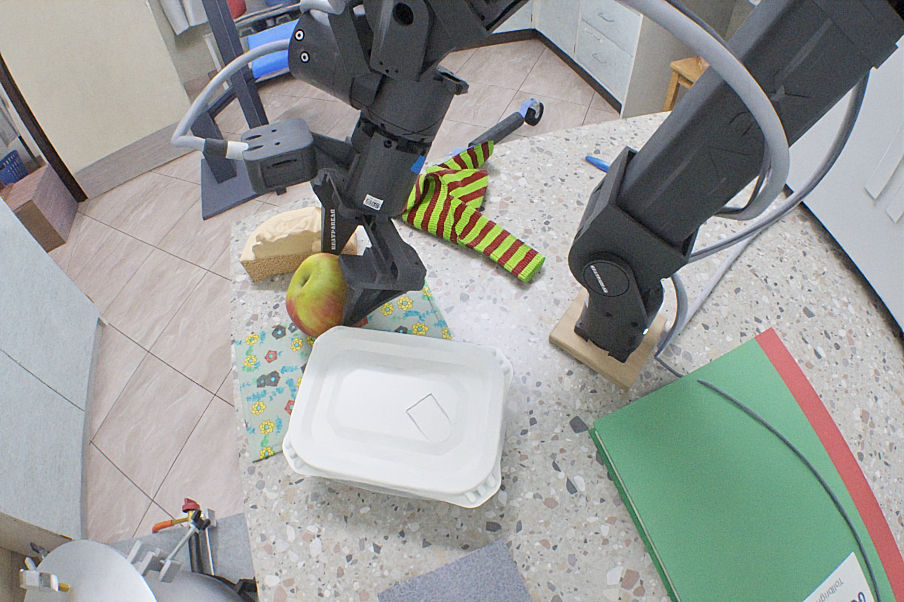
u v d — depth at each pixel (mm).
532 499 317
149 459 1234
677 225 240
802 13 125
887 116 297
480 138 1827
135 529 1102
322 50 255
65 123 1665
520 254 429
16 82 1350
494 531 305
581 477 323
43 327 1112
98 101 1693
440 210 455
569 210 479
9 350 921
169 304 1585
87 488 1166
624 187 255
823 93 143
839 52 126
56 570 398
